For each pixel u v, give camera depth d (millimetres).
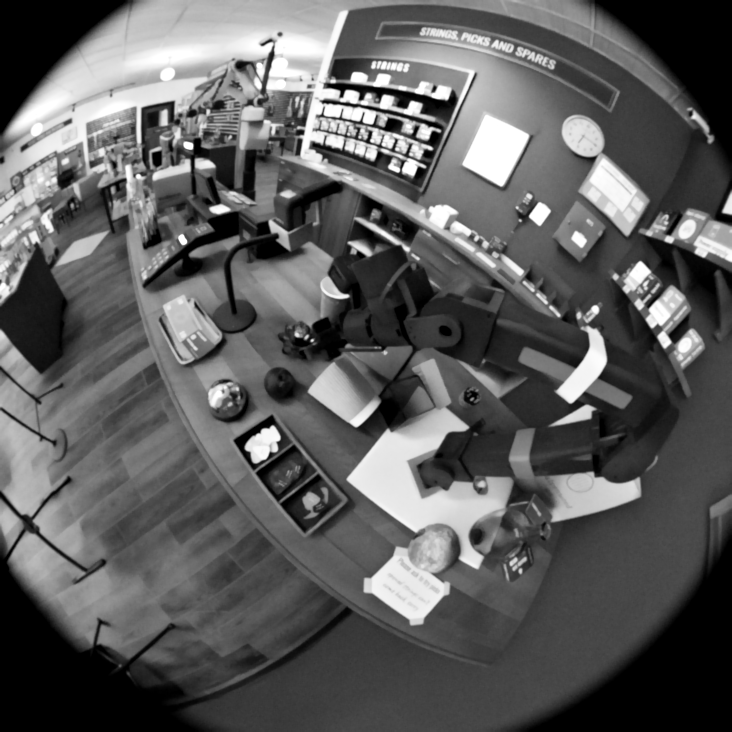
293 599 716
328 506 345
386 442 451
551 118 690
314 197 436
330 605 736
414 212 1551
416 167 1458
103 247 1664
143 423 999
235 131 2436
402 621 228
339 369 409
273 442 386
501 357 188
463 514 386
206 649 319
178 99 2925
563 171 873
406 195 1777
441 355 640
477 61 684
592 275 1075
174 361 415
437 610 246
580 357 136
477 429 519
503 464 247
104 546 438
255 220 585
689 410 162
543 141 841
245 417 403
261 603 651
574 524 348
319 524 308
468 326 192
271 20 739
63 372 836
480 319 181
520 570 284
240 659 350
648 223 571
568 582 212
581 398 146
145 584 441
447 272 1529
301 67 2984
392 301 238
